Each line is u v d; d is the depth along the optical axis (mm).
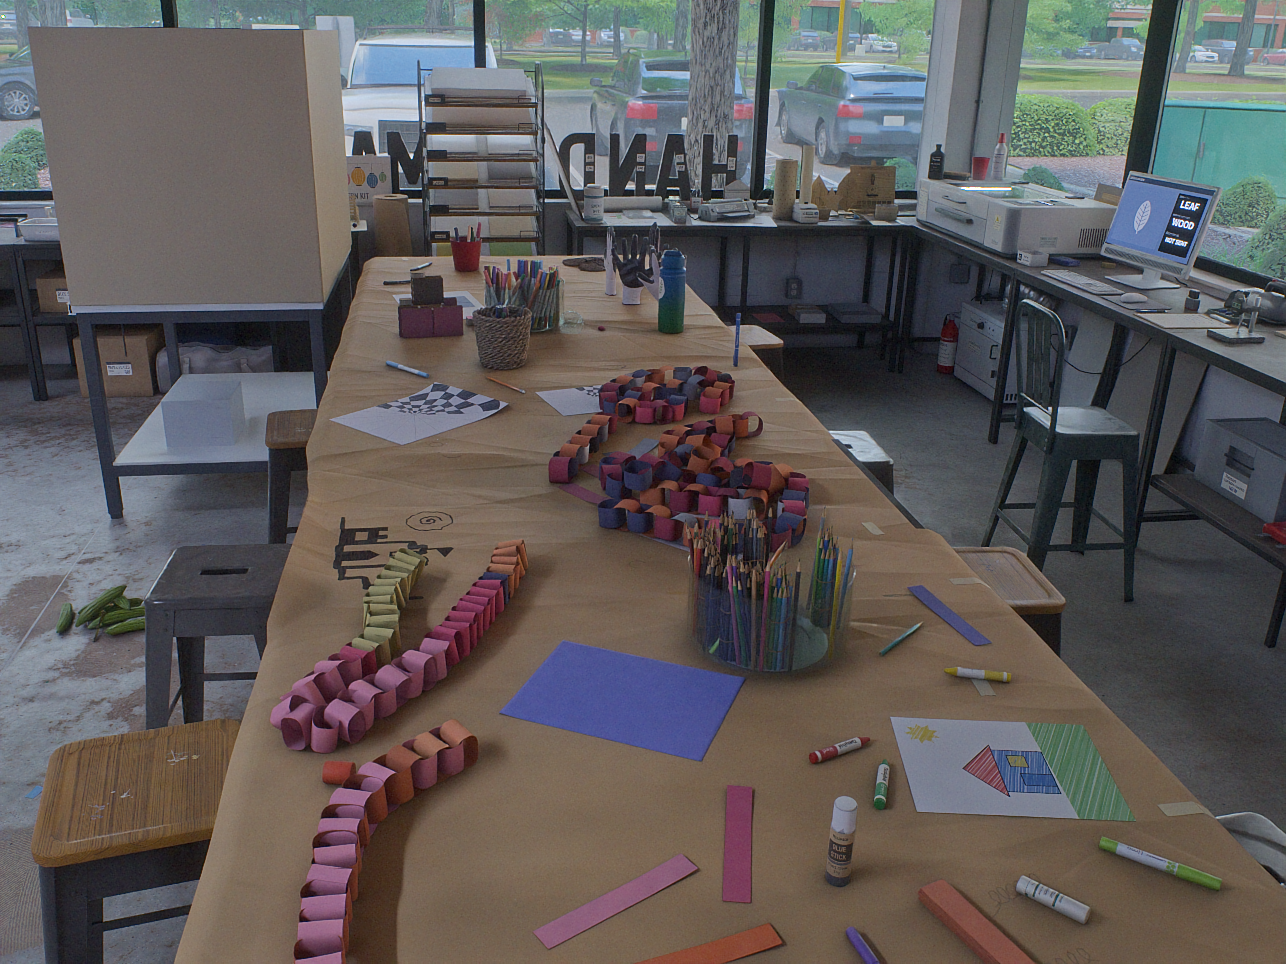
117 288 4078
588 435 2643
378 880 1299
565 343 3488
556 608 1924
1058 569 4185
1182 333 4071
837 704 1666
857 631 1873
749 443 2723
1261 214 12248
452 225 6061
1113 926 1255
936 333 6971
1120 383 5351
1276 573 4192
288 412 3651
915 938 1233
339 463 2536
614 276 4183
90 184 3935
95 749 1940
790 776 1501
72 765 1897
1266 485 3846
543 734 1578
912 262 6346
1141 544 4411
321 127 4294
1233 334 3985
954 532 4479
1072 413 3961
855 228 6235
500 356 3238
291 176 4027
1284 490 3779
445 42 13056
